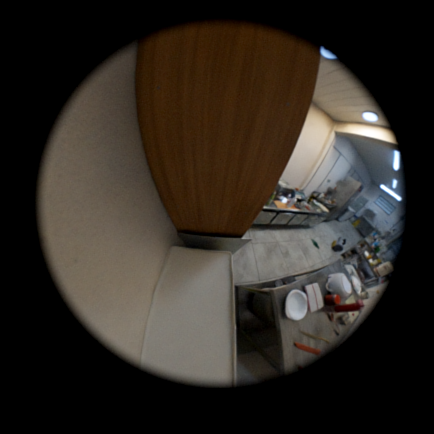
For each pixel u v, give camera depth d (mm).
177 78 77
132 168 162
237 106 124
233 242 526
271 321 315
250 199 301
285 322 164
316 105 644
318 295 214
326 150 1105
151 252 255
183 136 167
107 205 107
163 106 115
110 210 115
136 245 188
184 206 333
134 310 103
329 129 845
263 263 1156
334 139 885
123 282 113
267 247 1395
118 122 83
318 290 237
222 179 249
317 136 1037
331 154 1186
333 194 1823
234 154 198
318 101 537
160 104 110
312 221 1549
